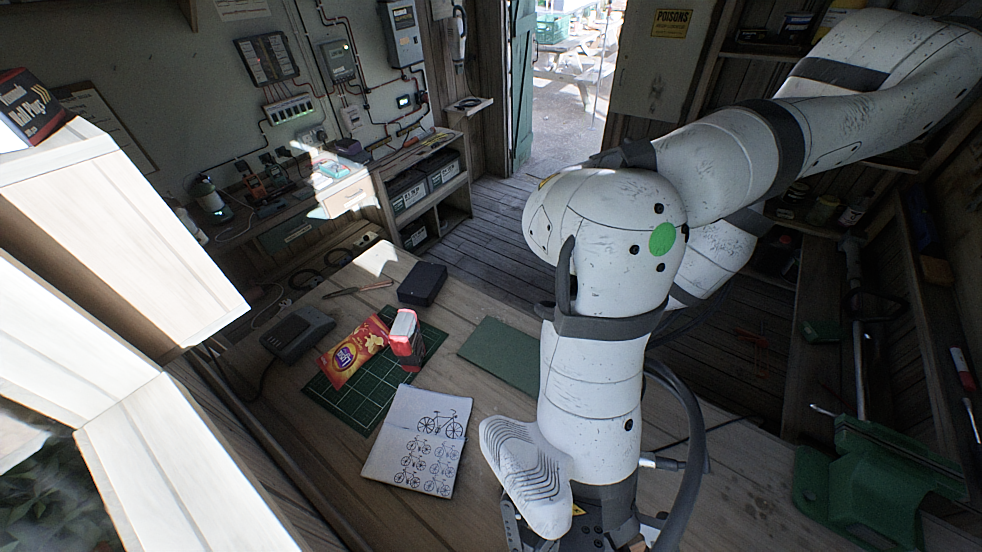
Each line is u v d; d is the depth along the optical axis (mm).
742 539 590
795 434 1073
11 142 335
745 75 1844
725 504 626
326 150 1932
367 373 849
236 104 1494
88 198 371
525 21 2613
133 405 411
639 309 196
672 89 1852
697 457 146
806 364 1238
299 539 323
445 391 808
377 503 653
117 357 400
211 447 371
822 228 1772
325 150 1932
